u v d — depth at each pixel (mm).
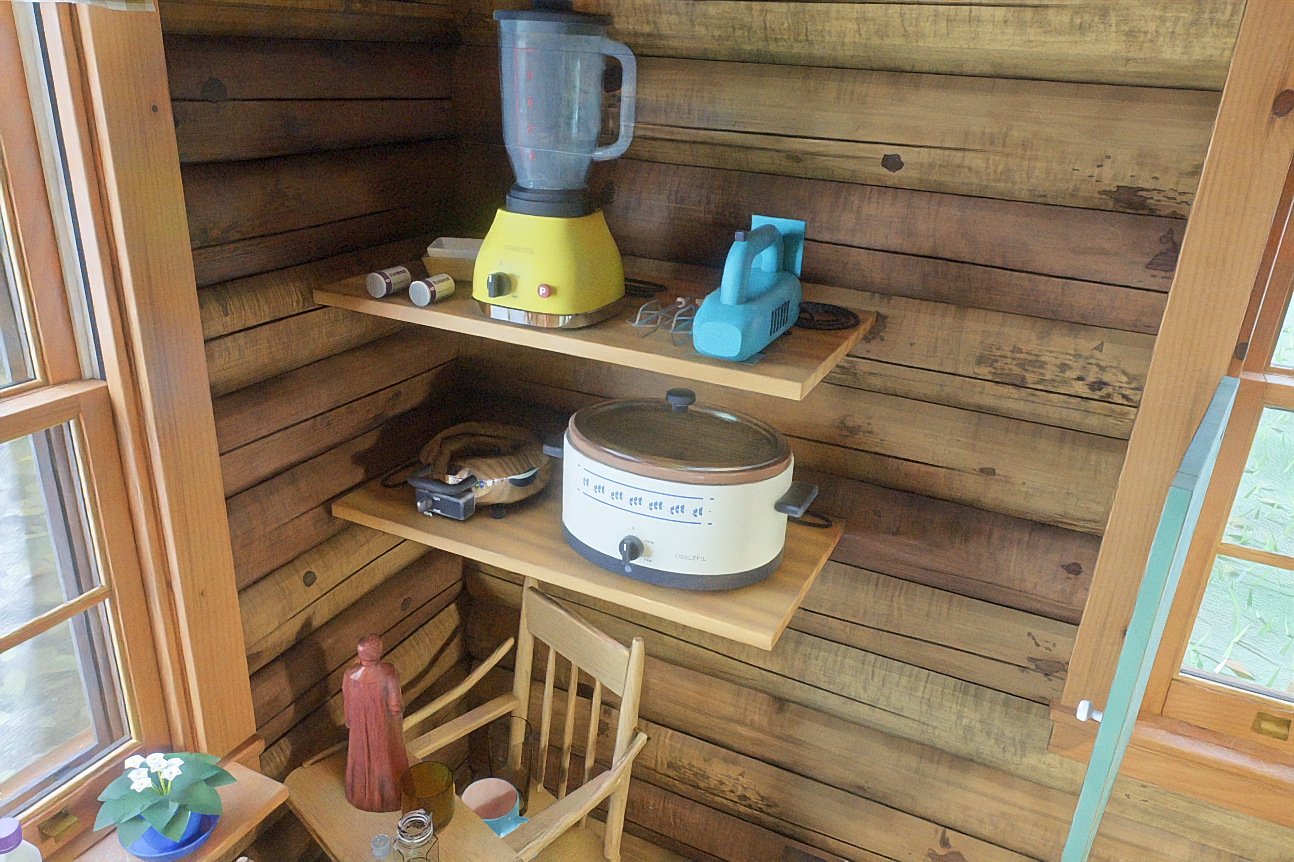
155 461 1176
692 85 1392
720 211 1430
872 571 1545
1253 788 1345
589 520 1294
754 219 1216
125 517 1204
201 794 1209
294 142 1298
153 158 1078
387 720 1381
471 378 1741
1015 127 1219
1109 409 1283
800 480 1533
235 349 1268
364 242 1473
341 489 1518
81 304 1128
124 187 1053
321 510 1486
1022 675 1465
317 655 1561
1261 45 1065
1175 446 1241
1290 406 1220
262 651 1434
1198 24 1103
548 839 1390
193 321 1173
